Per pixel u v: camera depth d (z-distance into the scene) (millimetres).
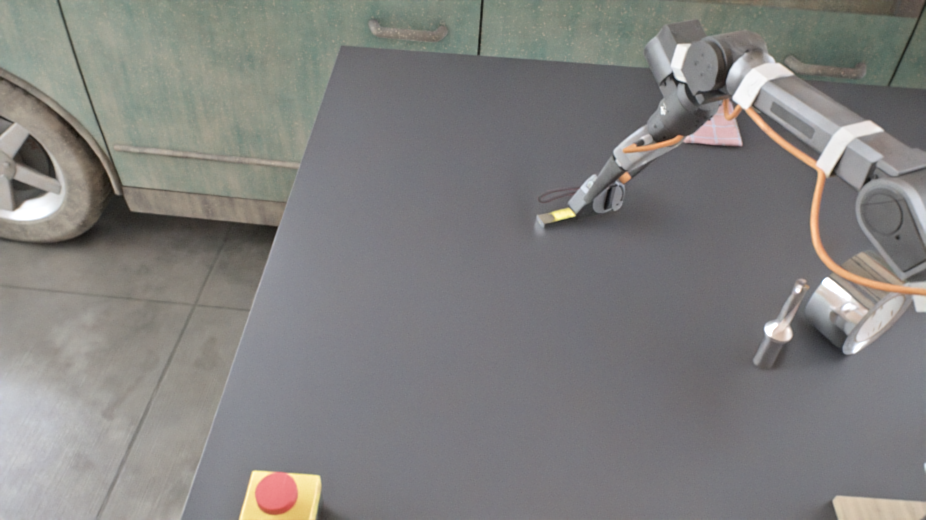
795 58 1596
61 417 1824
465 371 944
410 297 1028
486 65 1472
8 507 1656
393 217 1142
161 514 1664
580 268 1085
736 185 1242
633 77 1468
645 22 1584
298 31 1658
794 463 874
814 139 749
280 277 1042
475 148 1277
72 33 1712
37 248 2224
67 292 2108
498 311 1018
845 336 941
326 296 1021
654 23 1584
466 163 1246
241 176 1963
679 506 828
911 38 1568
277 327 979
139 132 1890
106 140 1920
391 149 1263
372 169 1222
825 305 955
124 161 1966
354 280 1045
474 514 809
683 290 1064
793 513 829
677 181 1241
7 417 1816
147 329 2030
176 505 1681
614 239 1132
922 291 642
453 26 1620
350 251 1085
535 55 1651
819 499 843
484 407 907
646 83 1455
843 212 1206
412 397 912
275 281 1036
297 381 920
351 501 813
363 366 941
